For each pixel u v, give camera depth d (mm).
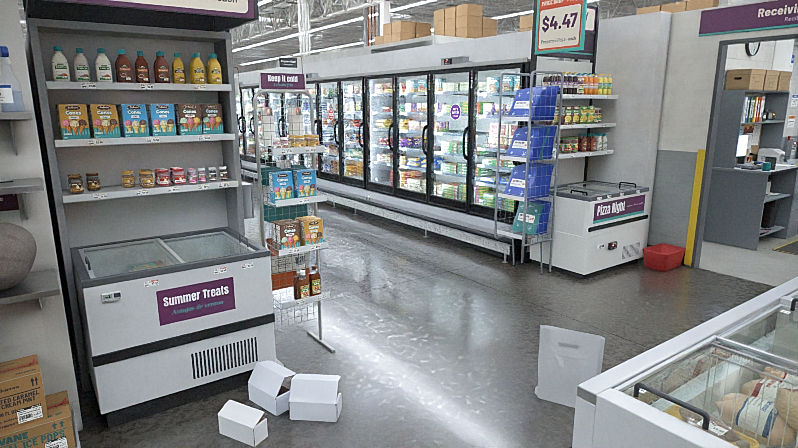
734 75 6194
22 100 2309
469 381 3307
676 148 5533
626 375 1681
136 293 2753
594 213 5061
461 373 3406
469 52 7551
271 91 3294
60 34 3018
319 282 3612
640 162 5669
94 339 2676
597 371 2916
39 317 2622
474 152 6244
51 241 2593
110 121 3007
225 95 3452
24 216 2511
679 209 5591
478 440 2727
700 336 1959
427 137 6835
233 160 3493
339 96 8558
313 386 2910
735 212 6321
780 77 6525
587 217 5038
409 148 7206
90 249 3223
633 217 5483
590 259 5163
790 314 2234
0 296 2238
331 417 2887
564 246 5303
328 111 8941
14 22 2359
